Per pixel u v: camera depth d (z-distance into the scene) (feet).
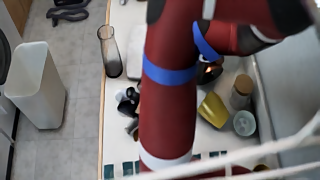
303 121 2.202
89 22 8.270
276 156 2.738
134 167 3.057
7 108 5.816
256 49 1.805
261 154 0.671
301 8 0.917
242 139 3.194
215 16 1.070
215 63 3.266
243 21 1.063
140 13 4.202
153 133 1.402
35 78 6.645
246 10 0.996
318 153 1.943
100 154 3.151
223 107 3.130
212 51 2.310
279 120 2.728
